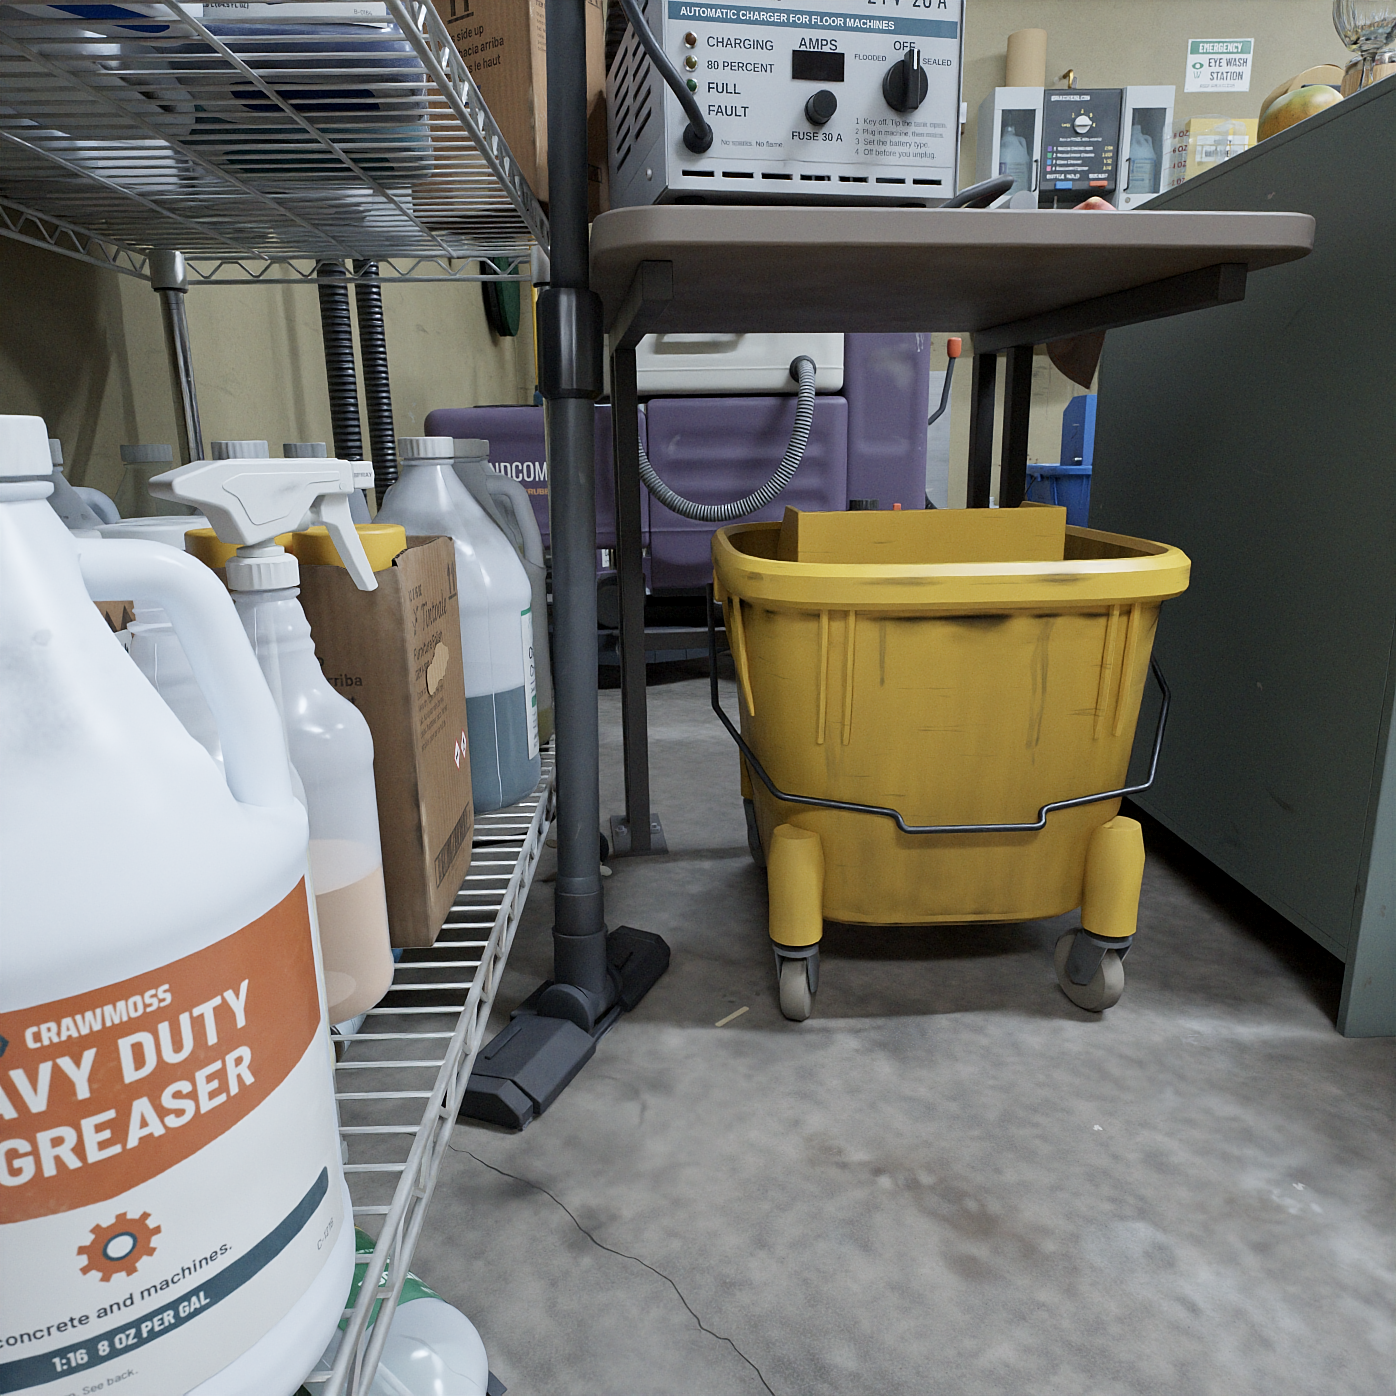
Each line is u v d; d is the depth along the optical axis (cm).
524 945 112.3
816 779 88.7
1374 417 86.4
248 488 49.0
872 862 90.9
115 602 53.9
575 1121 82.8
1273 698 101.9
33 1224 25.9
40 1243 26.0
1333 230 91.1
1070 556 112.2
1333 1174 75.3
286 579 50.9
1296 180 96.3
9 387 95.6
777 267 86.3
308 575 57.0
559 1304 65.1
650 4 76.6
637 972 100.8
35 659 26.5
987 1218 71.7
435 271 274.1
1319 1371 59.5
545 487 217.0
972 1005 98.8
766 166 77.1
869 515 94.6
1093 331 112.1
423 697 61.4
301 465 51.0
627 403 123.2
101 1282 27.0
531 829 81.9
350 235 107.3
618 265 84.0
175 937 26.8
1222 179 109.0
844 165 78.3
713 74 74.8
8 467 27.4
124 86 62.9
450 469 83.6
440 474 82.6
